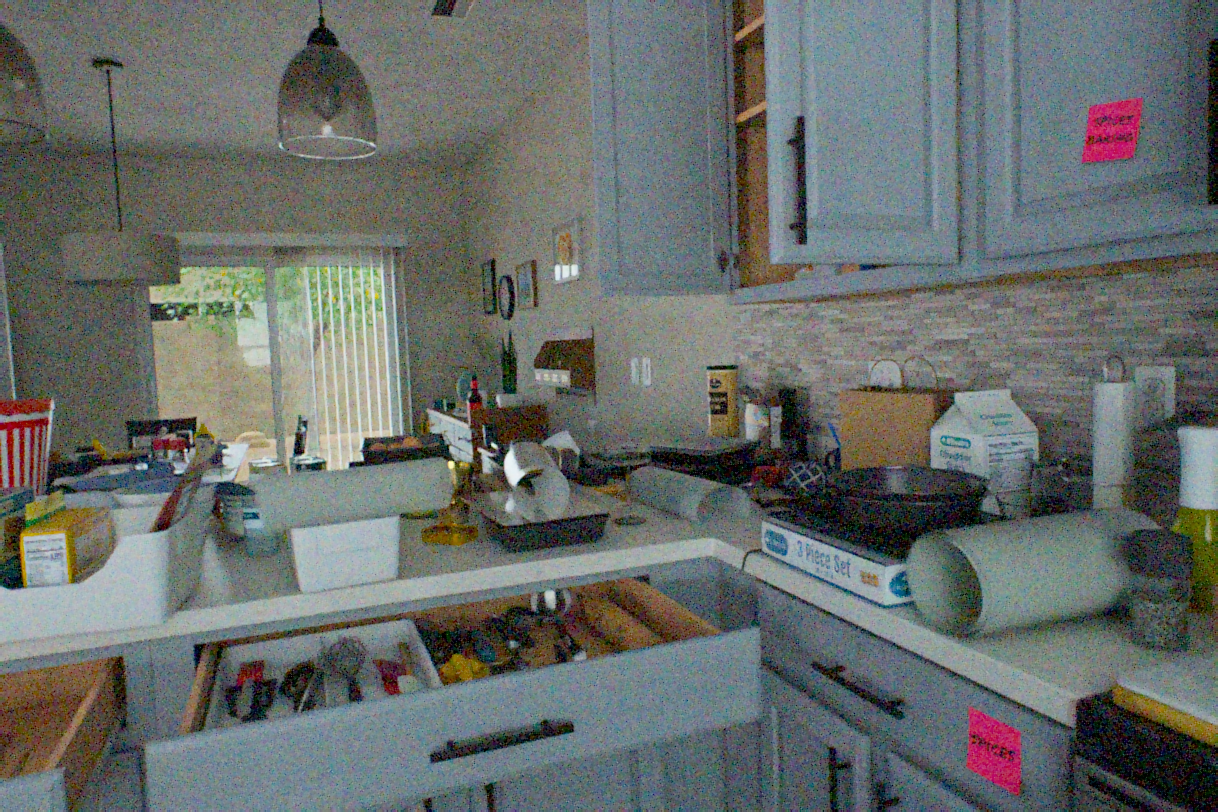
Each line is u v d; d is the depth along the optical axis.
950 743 1.034
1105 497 1.327
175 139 5.339
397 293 6.421
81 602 1.137
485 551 1.531
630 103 1.959
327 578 1.313
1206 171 1.000
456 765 1.056
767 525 1.412
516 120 4.984
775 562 1.382
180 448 1.800
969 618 1.019
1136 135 1.069
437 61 4.073
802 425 2.361
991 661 0.946
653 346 3.308
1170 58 1.025
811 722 1.320
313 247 6.178
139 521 1.355
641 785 1.564
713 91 2.043
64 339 5.620
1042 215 1.213
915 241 1.334
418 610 1.564
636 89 1.964
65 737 1.006
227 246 5.962
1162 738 0.751
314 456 2.179
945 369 1.830
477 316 6.340
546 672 1.099
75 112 4.678
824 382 2.251
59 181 5.564
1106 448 1.321
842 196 1.279
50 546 1.140
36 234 5.531
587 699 1.119
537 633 1.553
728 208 2.078
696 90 2.029
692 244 2.044
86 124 4.923
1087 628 1.029
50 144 5.343
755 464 2.138
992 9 1.271
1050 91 1.186
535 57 4.070
